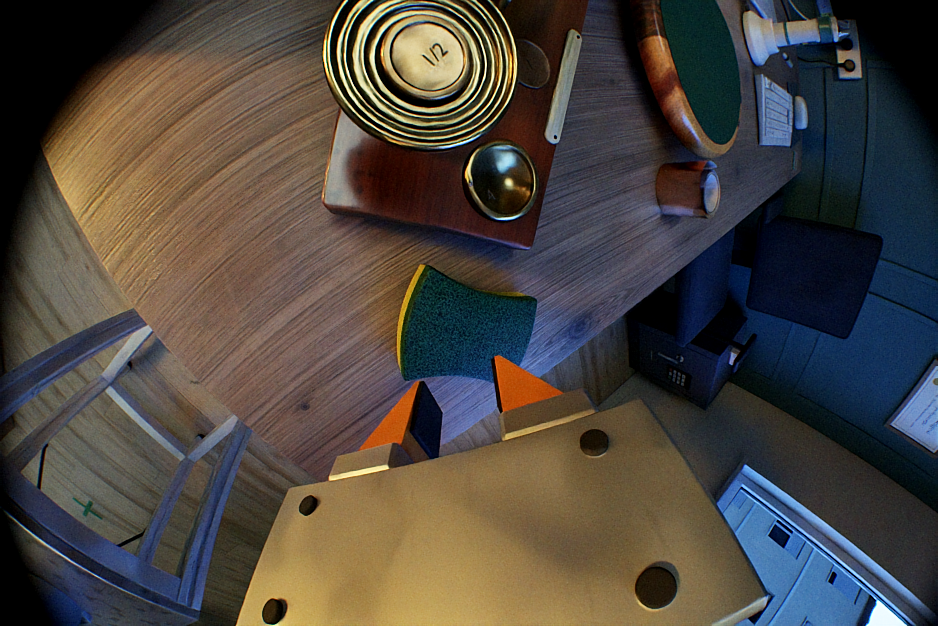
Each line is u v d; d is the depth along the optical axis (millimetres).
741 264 883
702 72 127
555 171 163
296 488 67
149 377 487
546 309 216
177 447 521
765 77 188
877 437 561
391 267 147
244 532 878
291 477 908
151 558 276
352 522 53
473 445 1321
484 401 229
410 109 50
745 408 1235
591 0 95
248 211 94
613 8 103
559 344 241
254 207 95
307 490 65
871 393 564
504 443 60
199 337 104
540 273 198
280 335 130
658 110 170
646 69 129
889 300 391
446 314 149
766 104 218
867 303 486
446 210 122
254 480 825
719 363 1032
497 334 172
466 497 51
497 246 172
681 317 859
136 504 536
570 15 84
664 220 238
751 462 1025
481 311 159
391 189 105
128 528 520
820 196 486
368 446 91
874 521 463
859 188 337
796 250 613
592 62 127
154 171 55
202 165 70
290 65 66
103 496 426
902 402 416
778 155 338
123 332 242
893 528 374
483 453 59
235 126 70
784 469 903
